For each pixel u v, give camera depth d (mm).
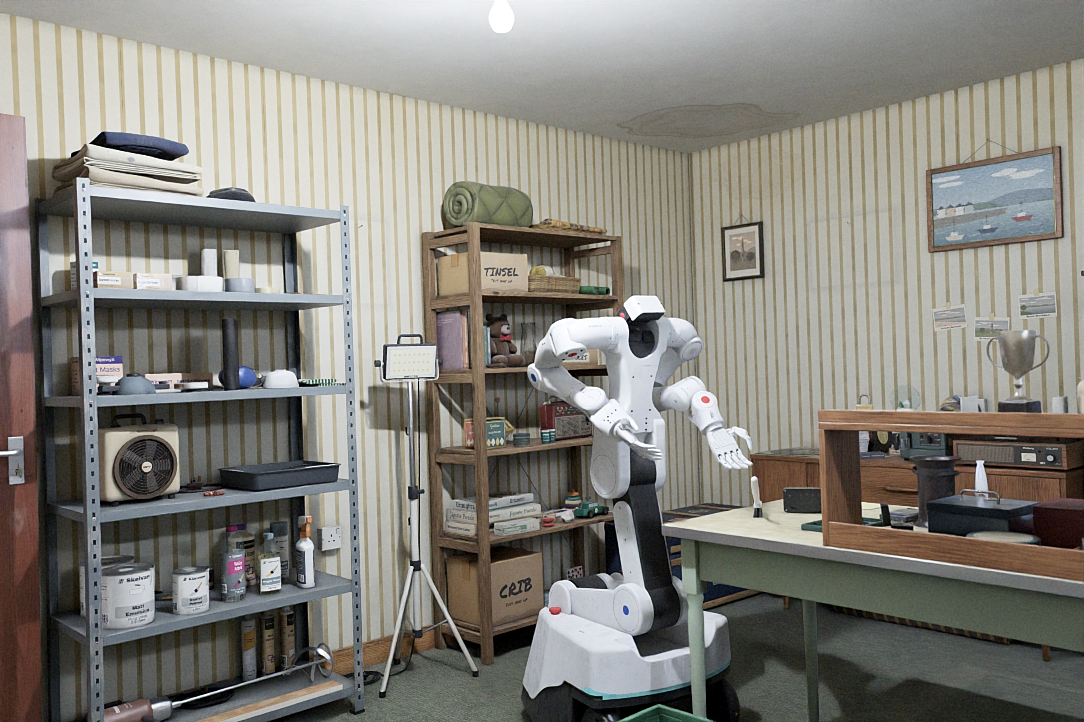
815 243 4811
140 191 2887
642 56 3653
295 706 3188
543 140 4630
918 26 3441
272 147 3658
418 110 4128
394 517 3988
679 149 5287
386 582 3953
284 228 3529
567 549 4666
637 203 5088
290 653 3533
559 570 4626
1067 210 3956
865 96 4343
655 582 2925
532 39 3421
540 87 4013
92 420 2774
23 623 2896
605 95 4167
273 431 3628
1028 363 2002
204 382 3026
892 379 4525
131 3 2993
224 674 3476
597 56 3634
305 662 3632
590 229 4345
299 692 3246
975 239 4219
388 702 3449
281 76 3692
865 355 4624
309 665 3405
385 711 3360
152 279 2955
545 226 4188
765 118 4670
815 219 4809
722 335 5247
